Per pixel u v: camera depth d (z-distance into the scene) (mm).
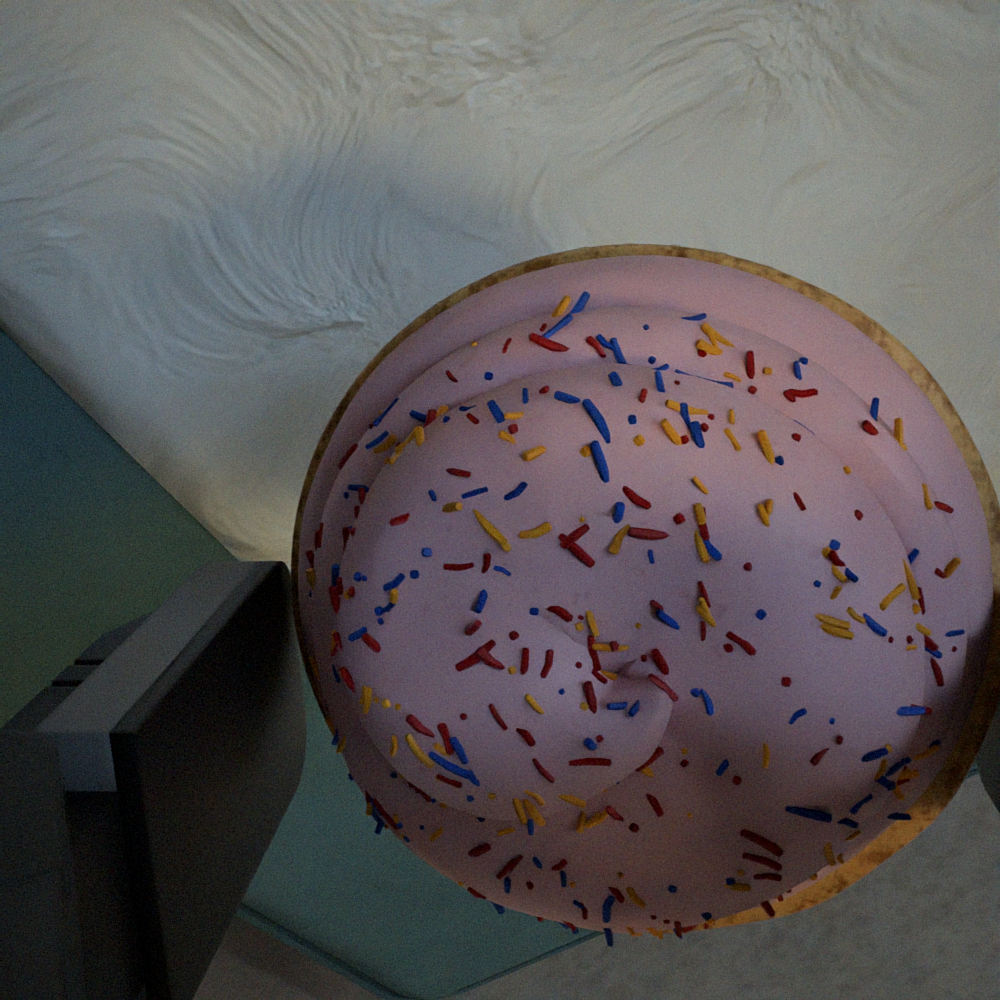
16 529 204
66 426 191
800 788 79
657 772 82
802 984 422
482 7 158
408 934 357
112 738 72
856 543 75
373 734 83
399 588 78
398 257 183
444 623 78
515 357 82
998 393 243
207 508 211
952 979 404
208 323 183
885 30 176
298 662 110
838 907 432
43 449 193
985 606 90
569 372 78
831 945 425
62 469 197
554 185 181
